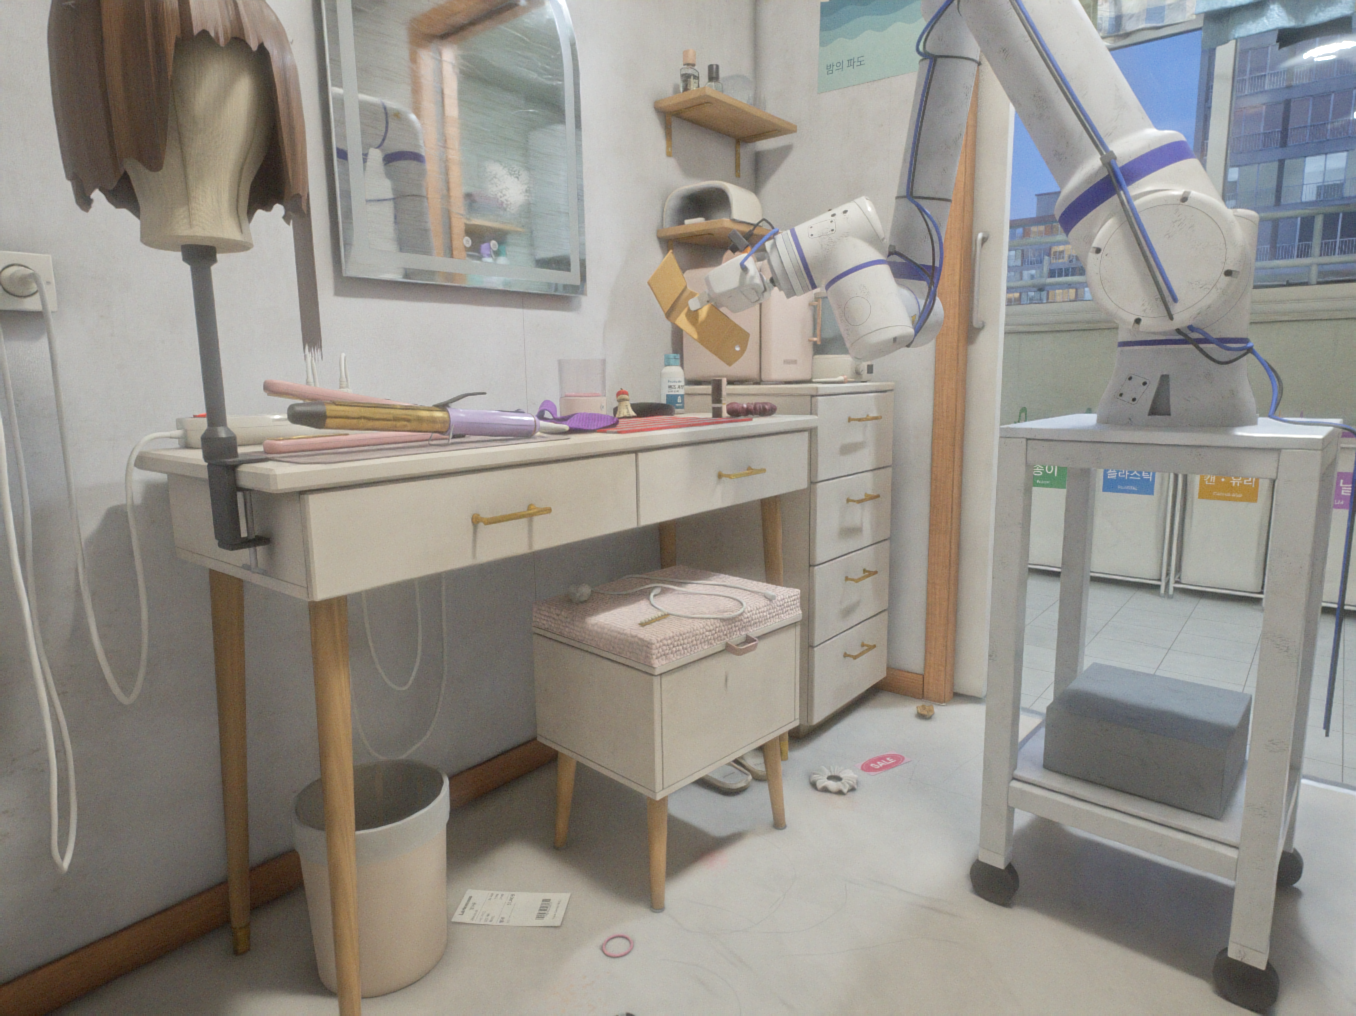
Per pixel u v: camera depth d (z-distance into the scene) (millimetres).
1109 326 3177
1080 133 981
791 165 2096
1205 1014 1046
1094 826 1146
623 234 1800
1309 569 945
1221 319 1064
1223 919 1225
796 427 1581
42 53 992
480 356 1532
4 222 978
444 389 1477
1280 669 975
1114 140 964
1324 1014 1043
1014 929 1210
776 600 1371
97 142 721
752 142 2116
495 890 1321
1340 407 2777
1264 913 1019
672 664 1194
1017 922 1225
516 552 1068
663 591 1421
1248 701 1236
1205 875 1331
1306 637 1226
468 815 1548
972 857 1390
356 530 890
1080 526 1419
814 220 1232
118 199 867
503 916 1256
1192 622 2643
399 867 1077
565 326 1691
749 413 1587
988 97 1827
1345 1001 1064
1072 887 1306
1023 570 1181
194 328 1149
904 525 2031
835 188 2028
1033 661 2314
